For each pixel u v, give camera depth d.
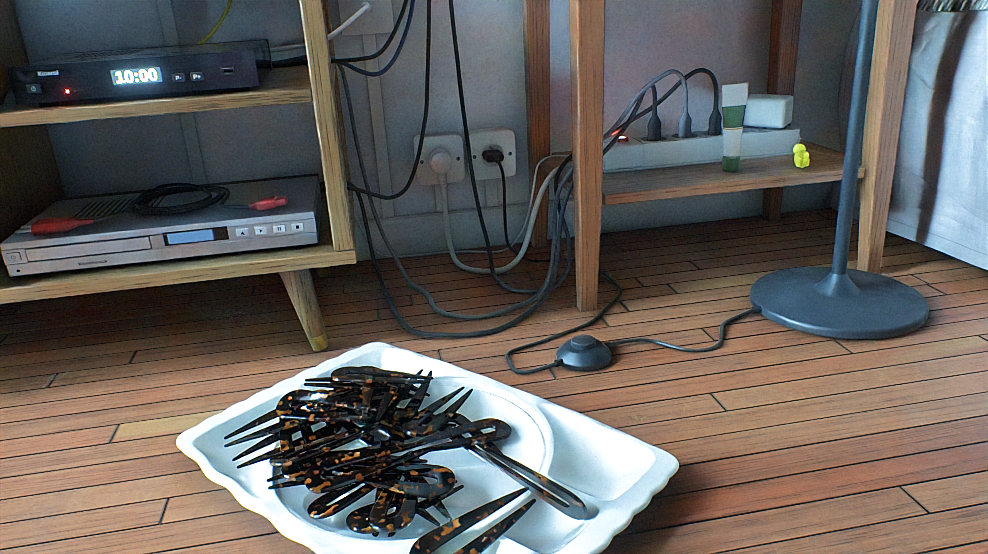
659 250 1.319
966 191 1.105
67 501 0.749
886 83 1.061
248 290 1.249
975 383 0.861
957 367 0.896
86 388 0.965
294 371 0.977
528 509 0.628
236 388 0.943
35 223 0.916
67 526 0.714
